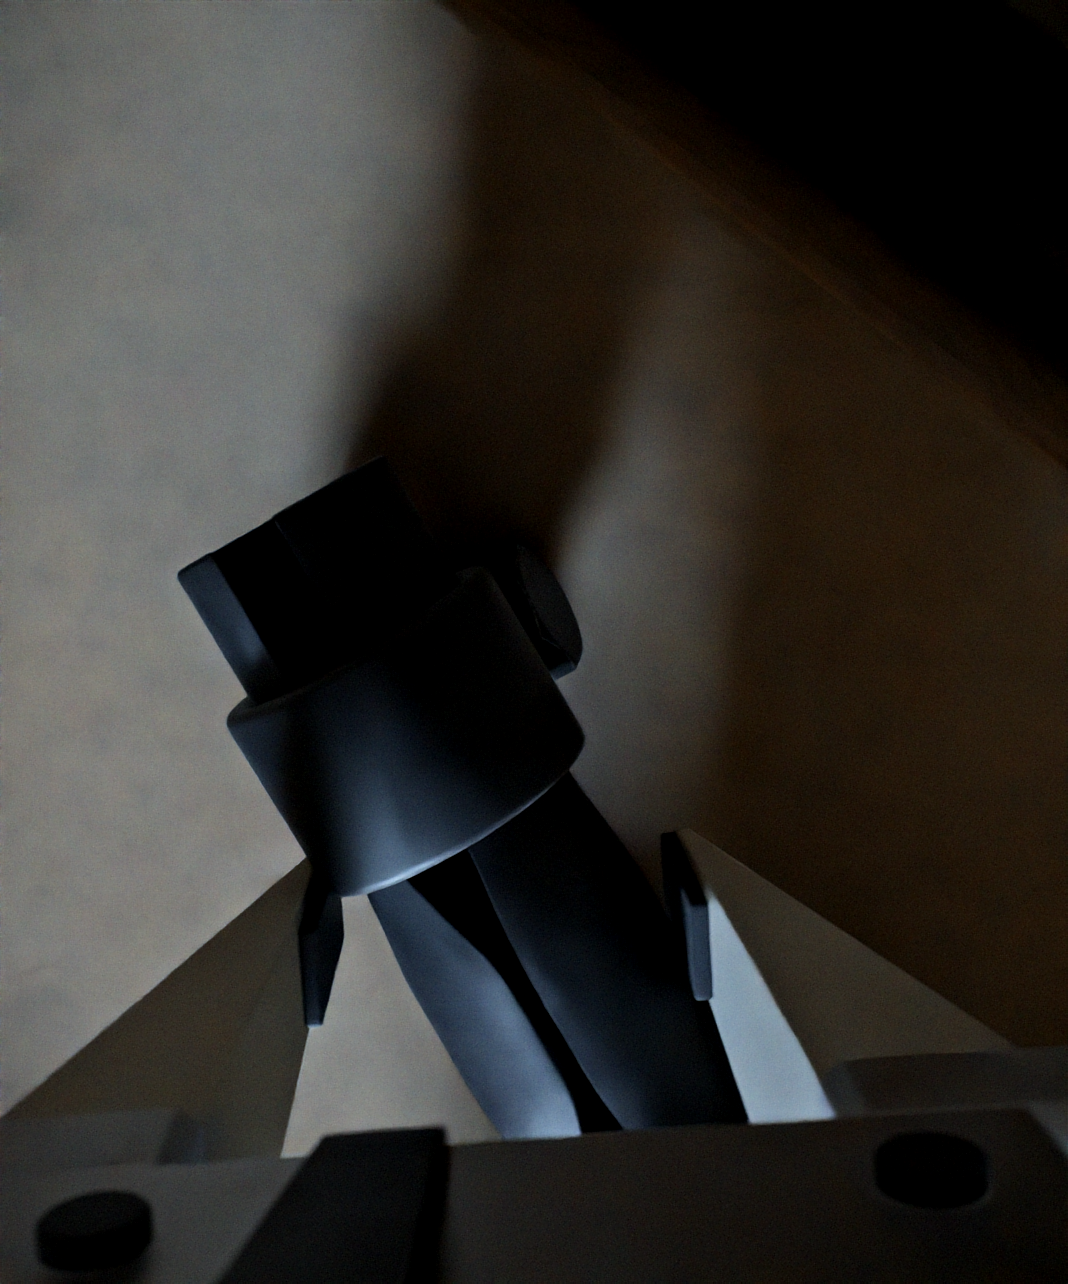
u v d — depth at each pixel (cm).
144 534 25.4
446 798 19.2
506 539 24.4
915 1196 9.4
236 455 24.9
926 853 24.3
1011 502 22.9
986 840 24.0
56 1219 9.5
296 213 23.9
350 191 23.7
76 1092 13.7
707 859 20.5
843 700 24.0
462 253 23.6
